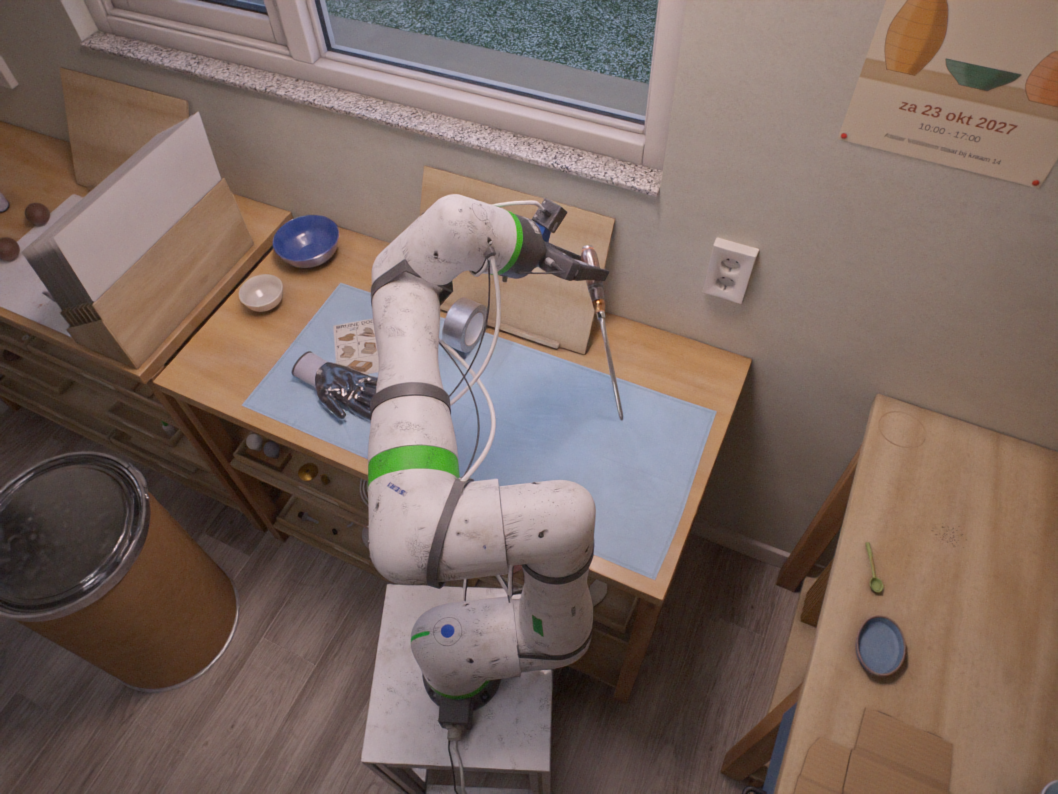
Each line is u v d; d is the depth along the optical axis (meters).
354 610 2.245
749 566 2.271
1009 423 1.449
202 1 1.683
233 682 2.137
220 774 1.993
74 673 2.166
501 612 1.264
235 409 1.614
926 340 1.388
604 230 1.508
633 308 1.684
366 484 1.907
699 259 1.487
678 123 1.274
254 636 2.211
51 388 2.281
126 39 1.812
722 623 2.174
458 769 1.385
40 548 1.690
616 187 1.441
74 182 2.103
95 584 1.646
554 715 2.047
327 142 1.711
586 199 1.498
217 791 1.968
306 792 1.960
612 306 1.711
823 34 1.057
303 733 2.047
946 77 1.025
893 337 1.418
